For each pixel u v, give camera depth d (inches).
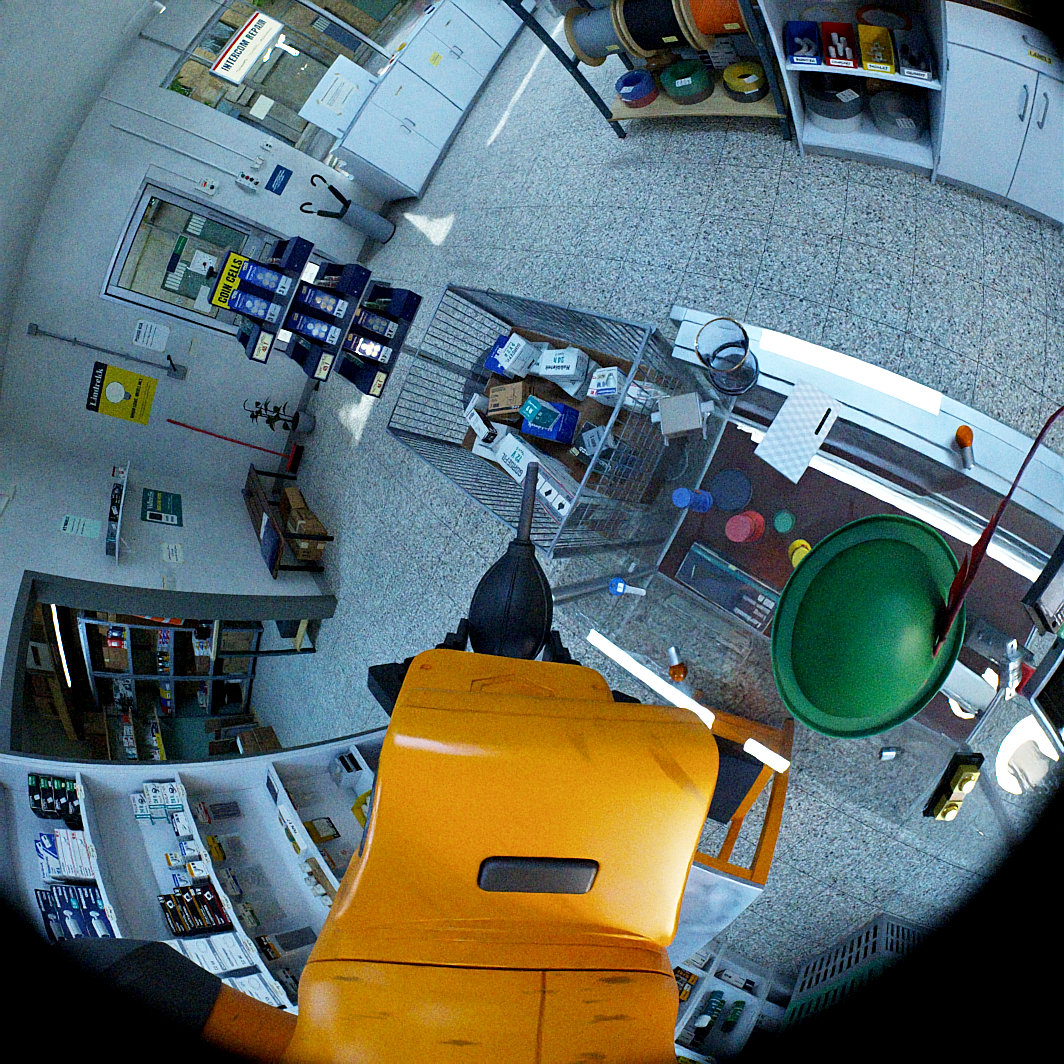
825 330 40.92
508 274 84.34
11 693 23.00
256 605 85.96
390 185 116.49
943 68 12.17
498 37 106.95
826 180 41.05
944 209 26.89
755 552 29.08
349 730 89.53
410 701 2.47
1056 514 4.46
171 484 111.34
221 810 32.18
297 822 33.09
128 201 77.31
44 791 13.41
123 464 101.72
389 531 93.02
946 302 27.98
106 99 57.04
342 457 115.73
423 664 6.71
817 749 28.09
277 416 126.52
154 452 108.90
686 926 10.83
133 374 97.00
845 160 38.44
